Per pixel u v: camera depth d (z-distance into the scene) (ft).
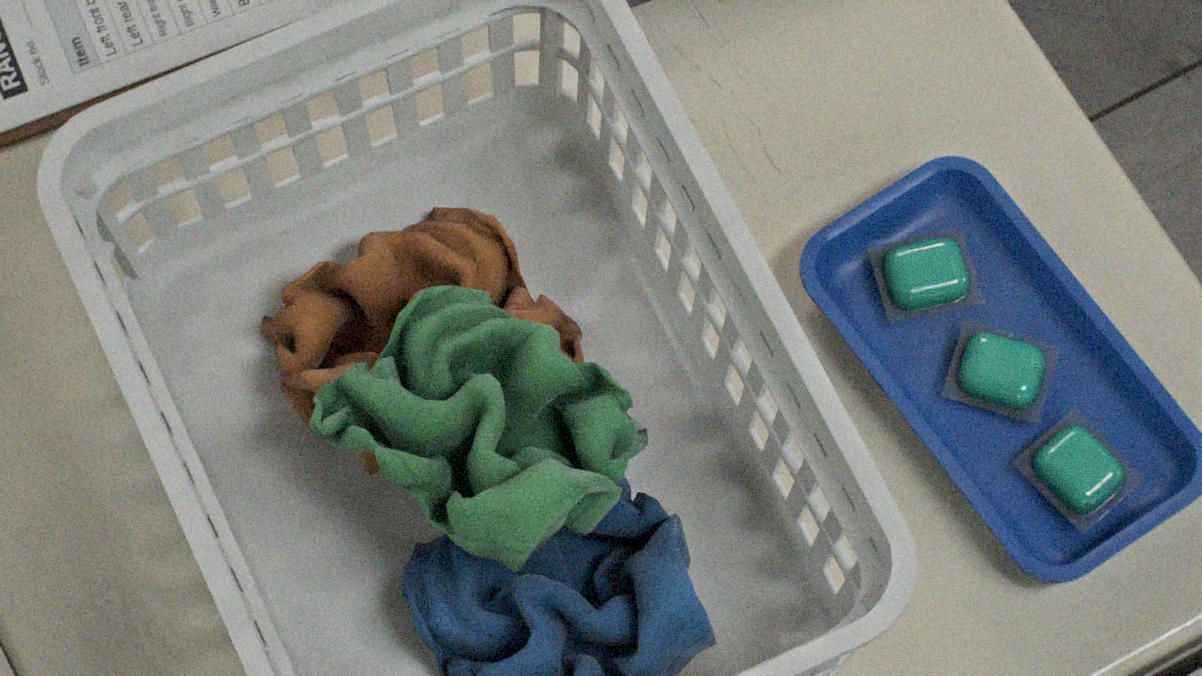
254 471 4.773
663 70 5.038
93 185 4.584
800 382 4.384
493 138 4.981
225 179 4.976
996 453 4.766
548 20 4.746
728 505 4.740
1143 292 4.878
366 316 4.831
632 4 5.072
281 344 4.768
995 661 4.654
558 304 4.871
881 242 4.897
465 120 4.941
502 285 4.832
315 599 4.693
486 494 4.402
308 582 4.704
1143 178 8.273
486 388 4.521
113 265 4.922
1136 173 8.279
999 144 4.979
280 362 4.733
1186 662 4.805
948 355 4.828
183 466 4.366
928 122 4.996
